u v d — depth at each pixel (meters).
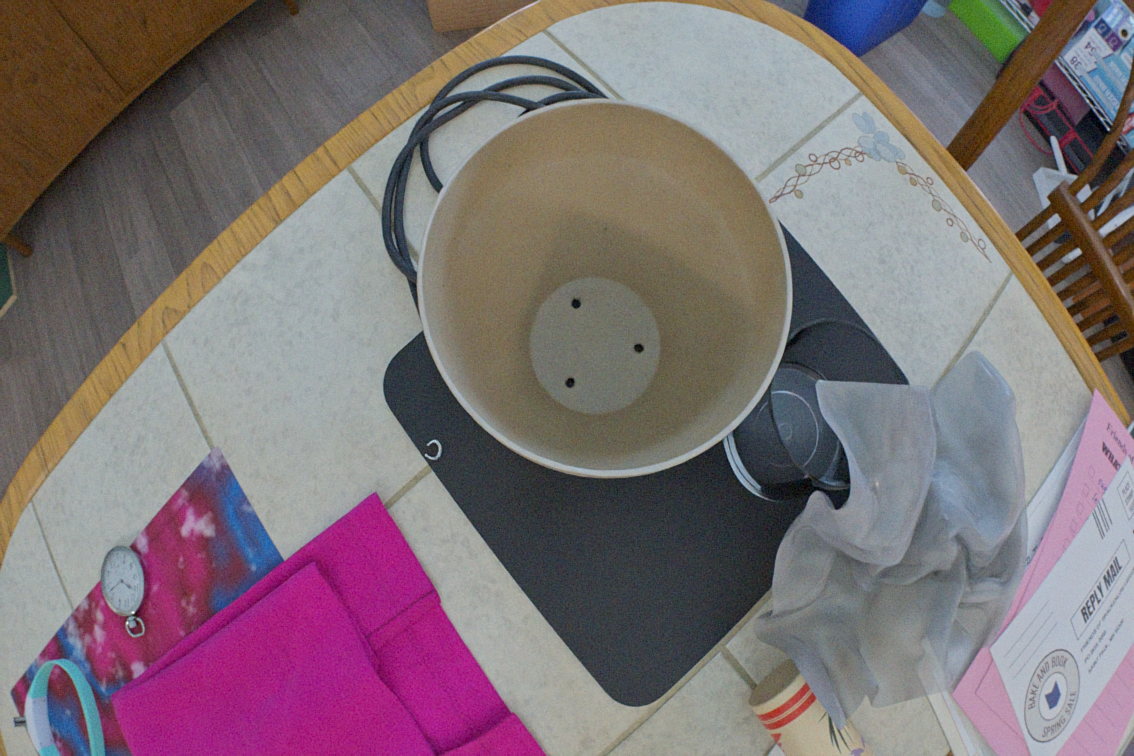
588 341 0.380
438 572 0.355
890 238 0.415
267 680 0.324
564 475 0.366
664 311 0.377
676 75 0.442
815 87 0.446
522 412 0.336
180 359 0.381
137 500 0.356
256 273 0.397
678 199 0.334
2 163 0.937
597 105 0.291
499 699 0.336
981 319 0.405
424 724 0.331
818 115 0.439
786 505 0.365
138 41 1.060
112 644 0.329
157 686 0.310
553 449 0.311
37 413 1.116
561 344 0.379
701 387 0.334
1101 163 0.403
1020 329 0.403
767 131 0.433
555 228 0.362
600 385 0.374
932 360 0.394
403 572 0.350
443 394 0.376
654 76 0.441
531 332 0.380
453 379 0.268
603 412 0.370
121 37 1.011
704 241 0.338
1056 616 0.335
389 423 0.375
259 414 0.374
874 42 1.359
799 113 0.439
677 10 0.461
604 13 0.457
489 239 0.334
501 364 0.349
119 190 1.262
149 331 0.385
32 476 0.354
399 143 0.422
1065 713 0.317
